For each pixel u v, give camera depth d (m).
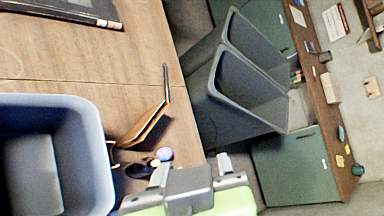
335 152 1.591
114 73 0.517
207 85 0.794
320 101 1.614
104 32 0.525
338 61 1.906
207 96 0.856
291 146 1.702
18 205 0.357
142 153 0.518
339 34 1.868
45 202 0.381
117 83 0.517
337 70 1.919
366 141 1.860
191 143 0.629
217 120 1.028
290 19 1.566
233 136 1.213
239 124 1.066
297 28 1.624
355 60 1.833
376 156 1.832
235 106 0.885
